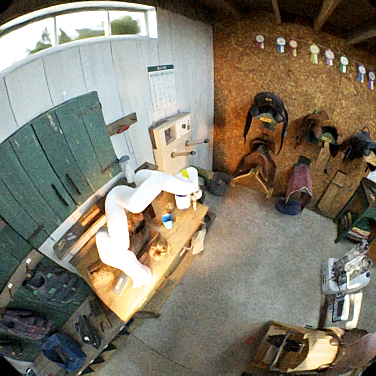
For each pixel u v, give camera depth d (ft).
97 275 2.295
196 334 3.413
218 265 5.273
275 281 4.494
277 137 5.693
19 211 1.039
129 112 2.949
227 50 4.408
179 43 3.165
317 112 4.053
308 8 1.373
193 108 5.044
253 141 5.902
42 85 1.221
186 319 3.834
